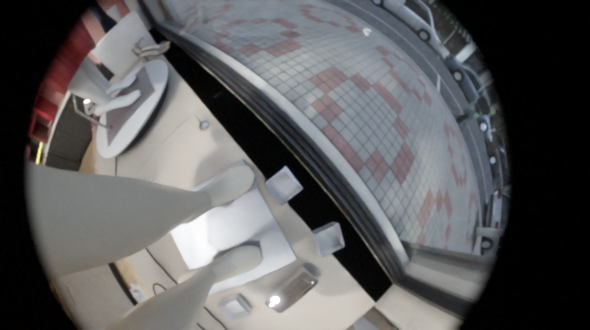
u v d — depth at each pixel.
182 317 0.117
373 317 0.676
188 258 0.400
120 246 0.075
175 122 0.492
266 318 0.366
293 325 0.356
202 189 0.340
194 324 0.127
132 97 0.401
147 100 0.436
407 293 0.264
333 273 0.395
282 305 0.342
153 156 0.469
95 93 0.230
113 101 0.338
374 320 0.666
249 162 0.460
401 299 0.266
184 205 0.207
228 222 0.422
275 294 0.352
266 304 0.343
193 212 0.242
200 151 0.469
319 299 0.377
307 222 0.428
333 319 0.354
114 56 0.395
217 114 0.492
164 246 0.412
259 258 0.382
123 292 0.622
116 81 0.594
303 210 0.434
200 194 0.291
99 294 0.354
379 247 0.358
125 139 0.408
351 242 0.412
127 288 0.721
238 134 0.477
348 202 0.384
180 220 0.193
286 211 0.434
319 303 0.374
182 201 0.205
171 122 0.492
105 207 0.068
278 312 0.336
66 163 0.653
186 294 0.167
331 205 0.435
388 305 0.293
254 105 0.441
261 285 0.393
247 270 0.368
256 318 0.366
